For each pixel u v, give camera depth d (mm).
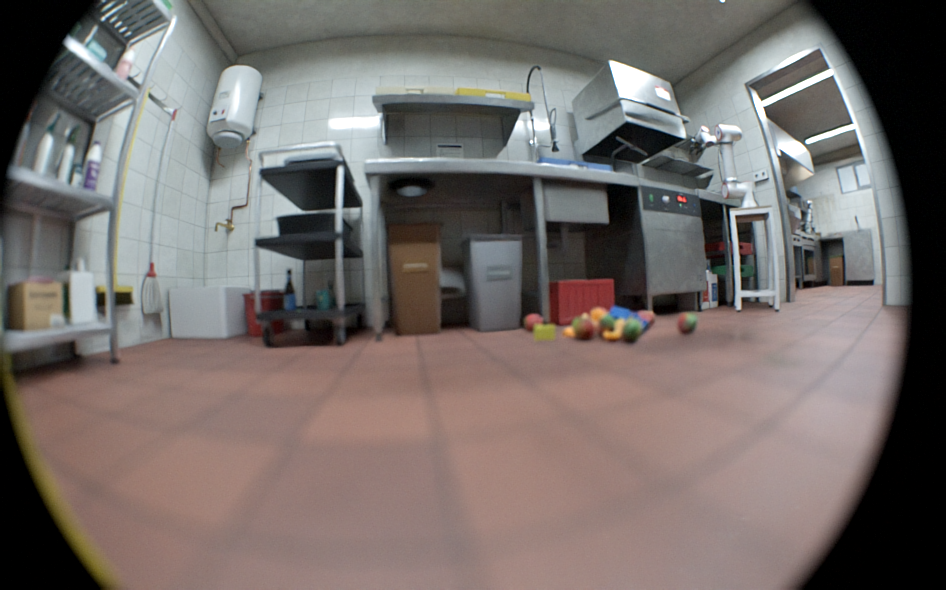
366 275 2174
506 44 2338
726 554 131
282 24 1769
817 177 2936
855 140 1674
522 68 2355
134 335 1167
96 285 881
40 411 224
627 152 2371
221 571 149
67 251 667
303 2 1591
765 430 290
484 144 2298
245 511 246
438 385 775
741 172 2020
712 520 181
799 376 408
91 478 172
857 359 325
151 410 450
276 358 1094
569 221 1759
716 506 198
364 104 2165
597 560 187
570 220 1755
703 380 569
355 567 197
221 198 2002
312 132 2109
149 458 284
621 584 151
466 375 858
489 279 1690
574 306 1757
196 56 1394
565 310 1748
